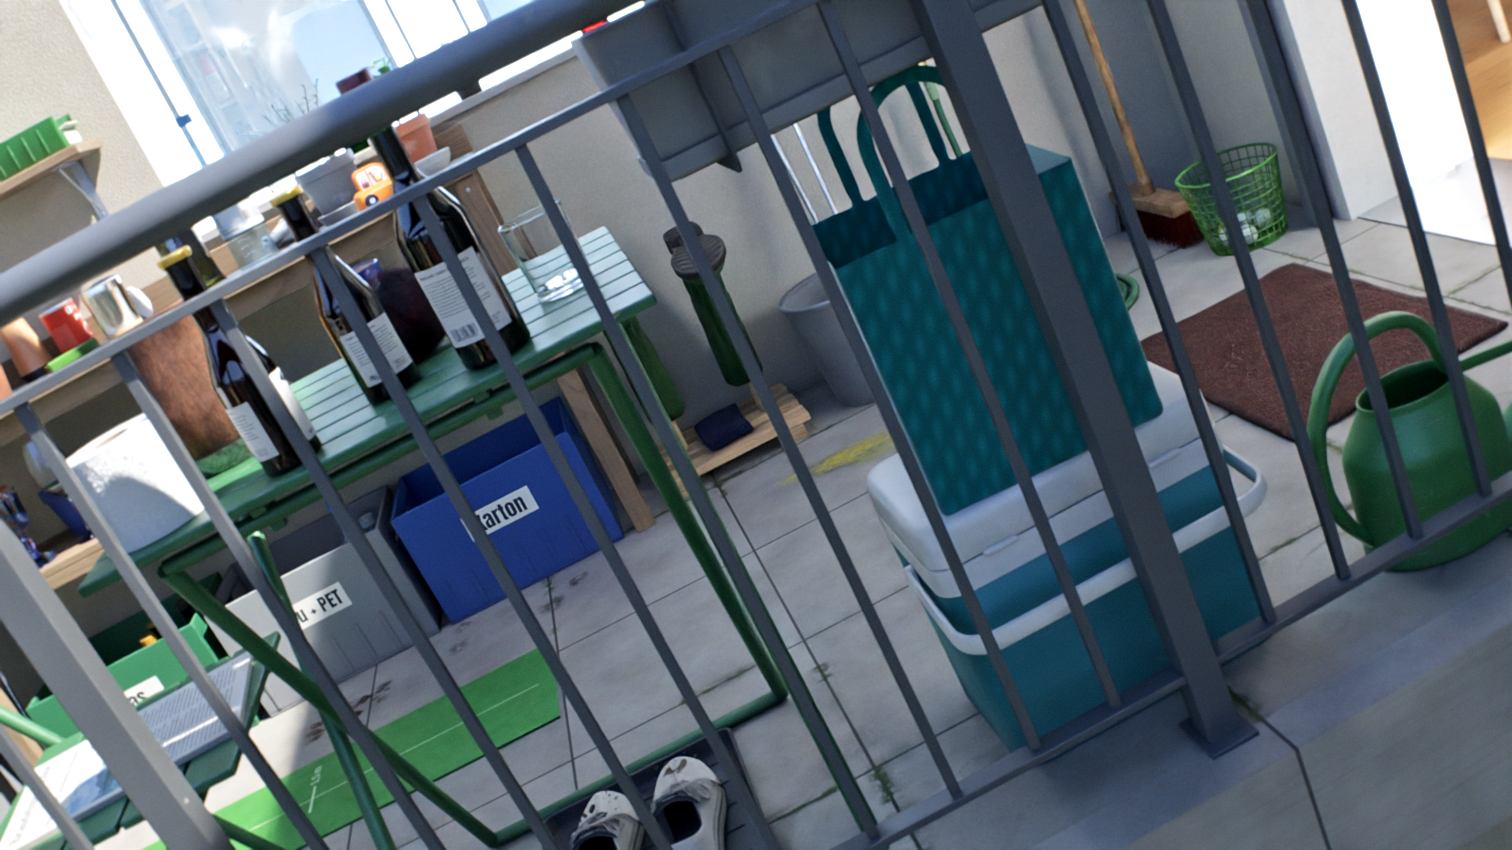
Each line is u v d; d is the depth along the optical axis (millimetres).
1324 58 2507
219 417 1378
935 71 1305
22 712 2831
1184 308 2585
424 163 2500
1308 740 1394
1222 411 2141
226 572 2880
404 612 1238
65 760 1613
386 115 1108
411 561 2815
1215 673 1426
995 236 1364
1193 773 1429
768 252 3022
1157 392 1443
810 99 1238
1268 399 2088
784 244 3025
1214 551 1519
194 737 1493
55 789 1536
